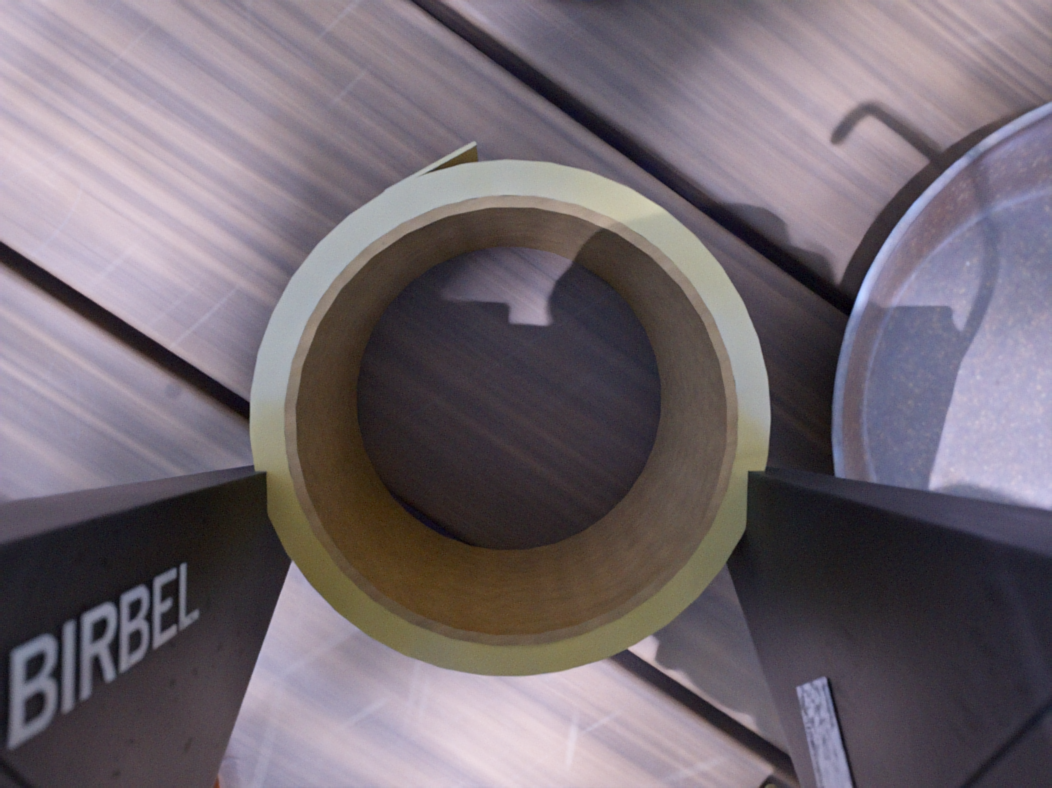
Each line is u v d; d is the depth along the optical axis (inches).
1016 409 6.51
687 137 6.37
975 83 6.44
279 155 6.21
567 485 6.56
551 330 6.44
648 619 4.71
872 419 6.45
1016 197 6.31
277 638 6.58
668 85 6.32
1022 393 6.50
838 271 6.52
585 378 6.49
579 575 5.54
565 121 6.30
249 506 4.23
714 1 6.28
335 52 6.16
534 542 6.60
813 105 6.39
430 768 6.75
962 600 2.45
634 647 6.73
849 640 3.26
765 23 6.31
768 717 6.84
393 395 6.43
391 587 4.79
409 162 6.26
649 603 4.70
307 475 4.62
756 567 4.49
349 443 5.92
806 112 6.39
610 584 5.10
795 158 6.42
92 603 2.66
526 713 6.75
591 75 6.29
